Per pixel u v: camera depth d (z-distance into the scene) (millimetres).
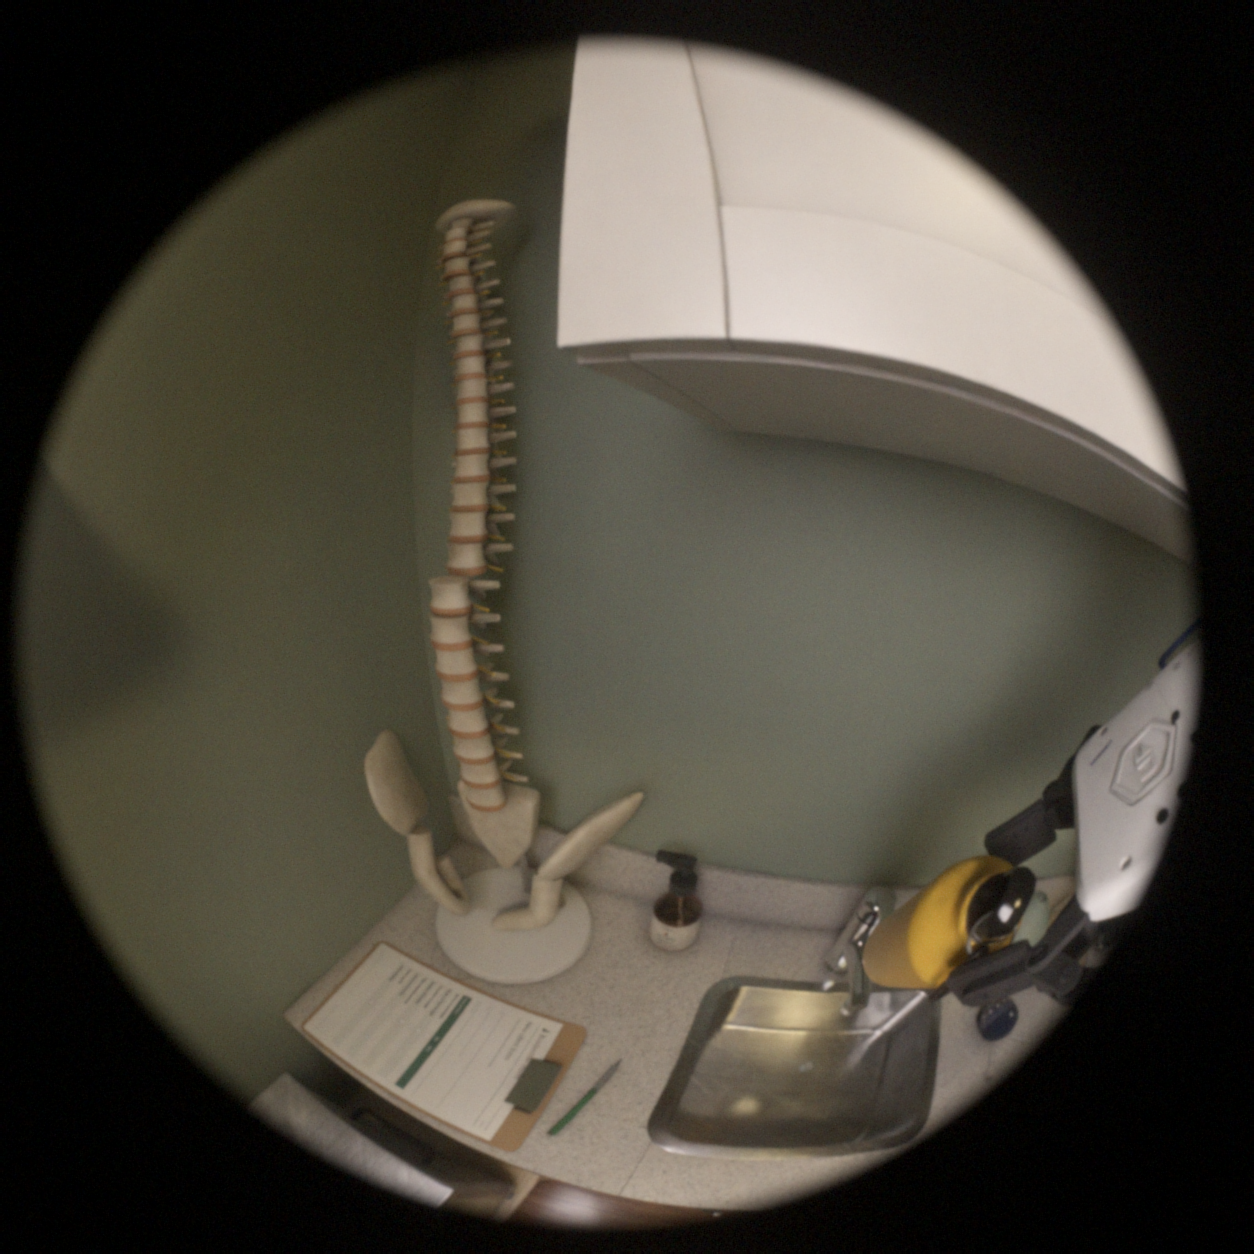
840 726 468
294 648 431
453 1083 310
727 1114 334
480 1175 239
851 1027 433
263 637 389
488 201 278
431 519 576
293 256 272
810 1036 448
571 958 521
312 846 452
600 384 448
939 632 397
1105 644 293
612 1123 276
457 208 277
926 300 79
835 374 119
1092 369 55
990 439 148
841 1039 424
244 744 367
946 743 423
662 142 83
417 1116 245
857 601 424
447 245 292
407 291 454
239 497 333
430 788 678
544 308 437
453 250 294
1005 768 395
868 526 398
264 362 308
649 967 518
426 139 316
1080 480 138
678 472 452
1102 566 276
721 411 262
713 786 548
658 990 479
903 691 430
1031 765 377
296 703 437
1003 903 97
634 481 471
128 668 228
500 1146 225
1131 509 125
